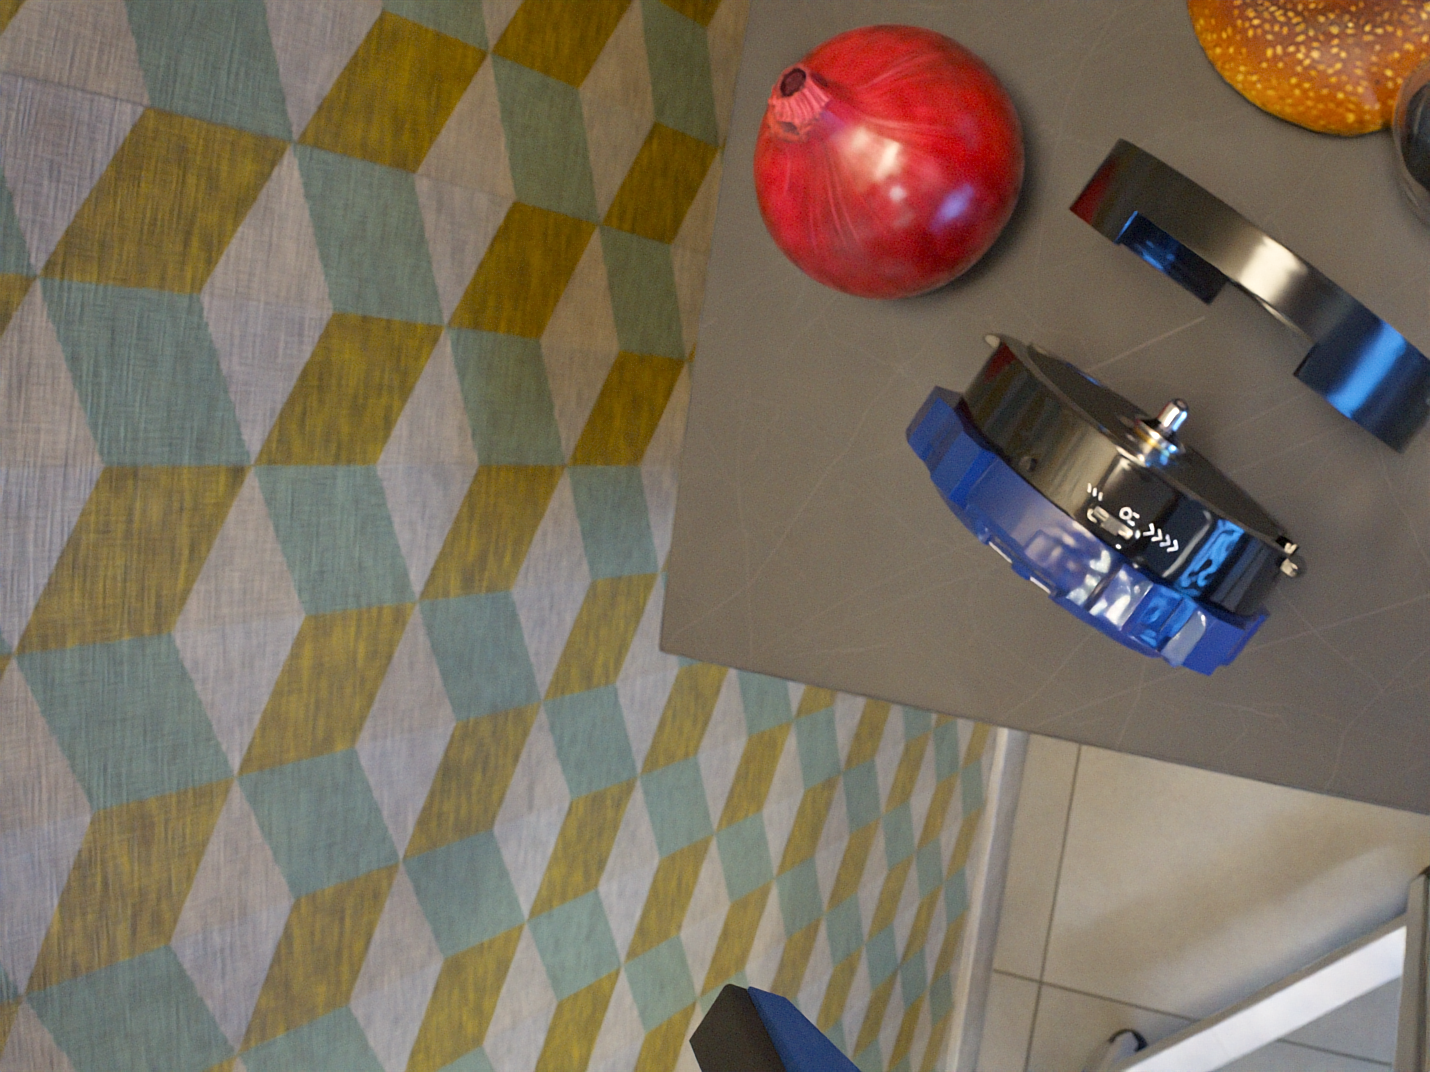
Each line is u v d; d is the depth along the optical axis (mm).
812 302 435
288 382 404
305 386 411
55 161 303
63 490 329
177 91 335
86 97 307
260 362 390
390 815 489
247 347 384
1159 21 394
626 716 643
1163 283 402
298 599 426
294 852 441
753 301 441
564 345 542
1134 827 1311
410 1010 516
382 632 469
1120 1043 1280
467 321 482
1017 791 1328
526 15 472
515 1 464
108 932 364
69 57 299
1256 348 396
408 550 475
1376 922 1250
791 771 839
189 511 374
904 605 435
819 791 887
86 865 354
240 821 414
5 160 289
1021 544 319
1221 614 330
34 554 323
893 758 1009
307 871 449
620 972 677
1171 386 404
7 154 289
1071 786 1326
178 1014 396
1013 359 331
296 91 378
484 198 475
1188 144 396
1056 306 412
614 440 591
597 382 570
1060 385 336
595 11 510
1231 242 293
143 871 376
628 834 663
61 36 294
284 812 434
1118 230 308
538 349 526
